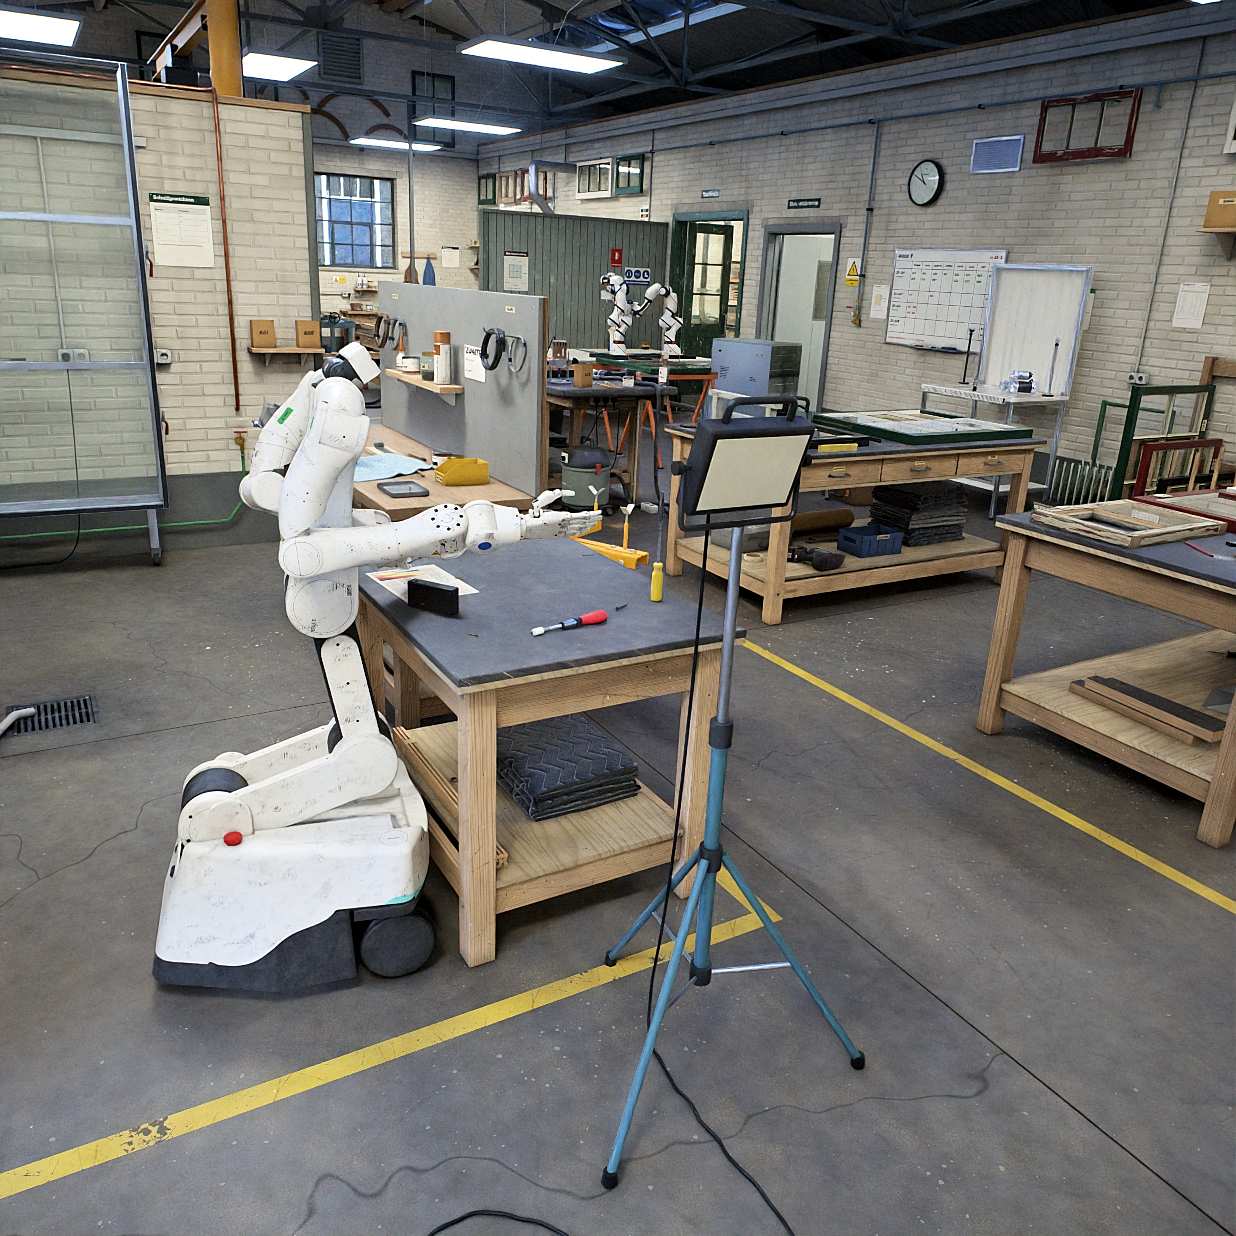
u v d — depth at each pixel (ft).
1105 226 23.716
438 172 52.899
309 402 7.257
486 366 11.508
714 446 5.476
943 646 15.784
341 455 6.379
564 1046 7.284
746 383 32.672
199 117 16.974
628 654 7.739
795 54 30.761
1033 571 20.269
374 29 49.265
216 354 18.213
